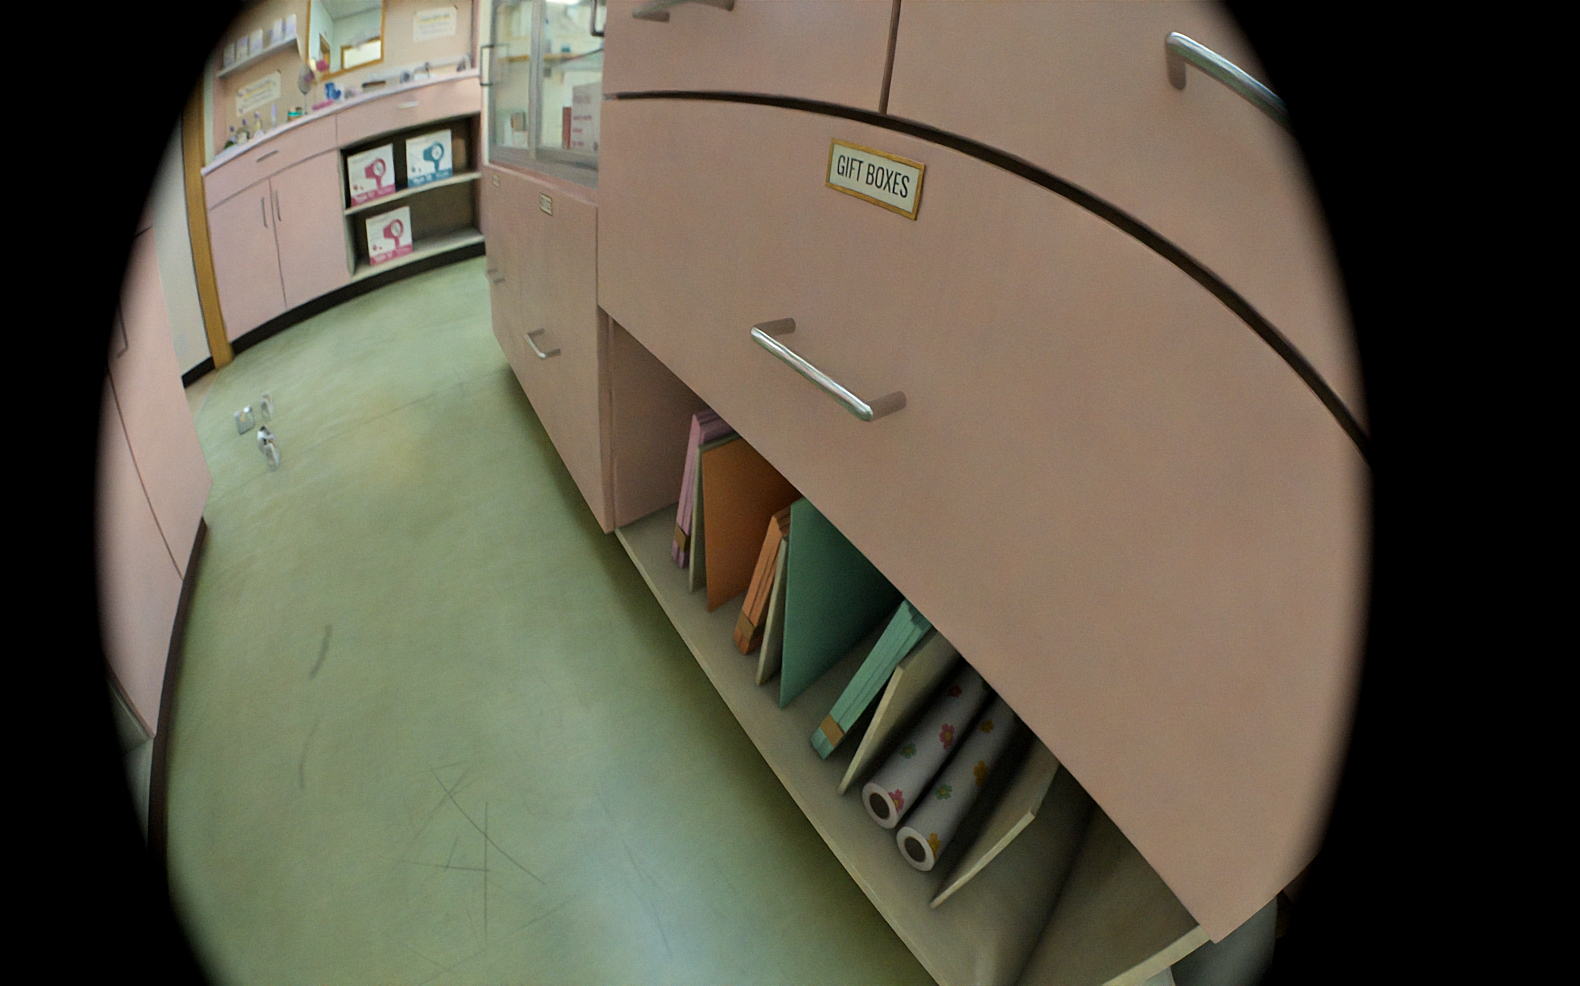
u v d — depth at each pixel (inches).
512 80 81.55
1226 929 4.49
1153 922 7.84
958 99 6.90
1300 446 3.32
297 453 37.42
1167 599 6.06
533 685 26.41
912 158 8.18
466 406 45.93
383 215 69.13
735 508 25.46
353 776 19.63
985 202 7.28
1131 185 4.90
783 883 20.85
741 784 24.29
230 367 51.11
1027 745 21.39
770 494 26.90
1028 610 8.77
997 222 7.22
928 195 8.20
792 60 9.56
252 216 45.38
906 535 11.17
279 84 43.63
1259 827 4.14
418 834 18.91
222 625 22.11
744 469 24.94
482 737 23.52
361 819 18.26
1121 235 5.36
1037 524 8.22
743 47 10.58
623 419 26.88
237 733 17.79
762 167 11.57
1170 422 5.49
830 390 10.04
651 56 13.81
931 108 7.42
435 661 26.01
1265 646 4.27
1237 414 4.34
